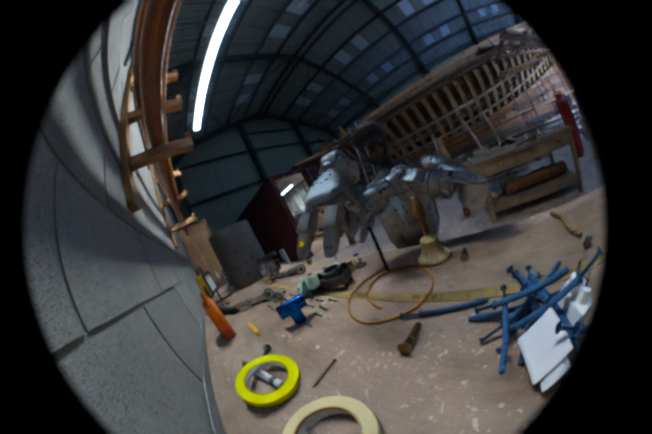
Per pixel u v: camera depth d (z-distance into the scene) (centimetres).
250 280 100.0
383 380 15.0
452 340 14.4
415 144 624.3
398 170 38.6
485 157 135.1
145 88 19.9
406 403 10.3
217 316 40.9
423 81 390.0
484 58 154.8
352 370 19.0
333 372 20.0
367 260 55.3
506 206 122.0
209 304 42.0
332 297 43.6
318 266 75.5
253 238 111.3
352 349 23.2
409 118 521.8
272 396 16.5
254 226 687.3
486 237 26.8
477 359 9.5
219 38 62.7
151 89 21.6
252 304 62.2
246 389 17.9
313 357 25.0
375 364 18.2
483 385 6.2
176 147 46.5
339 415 12.2
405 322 22.9
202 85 99.0
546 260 9.4
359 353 21.7
